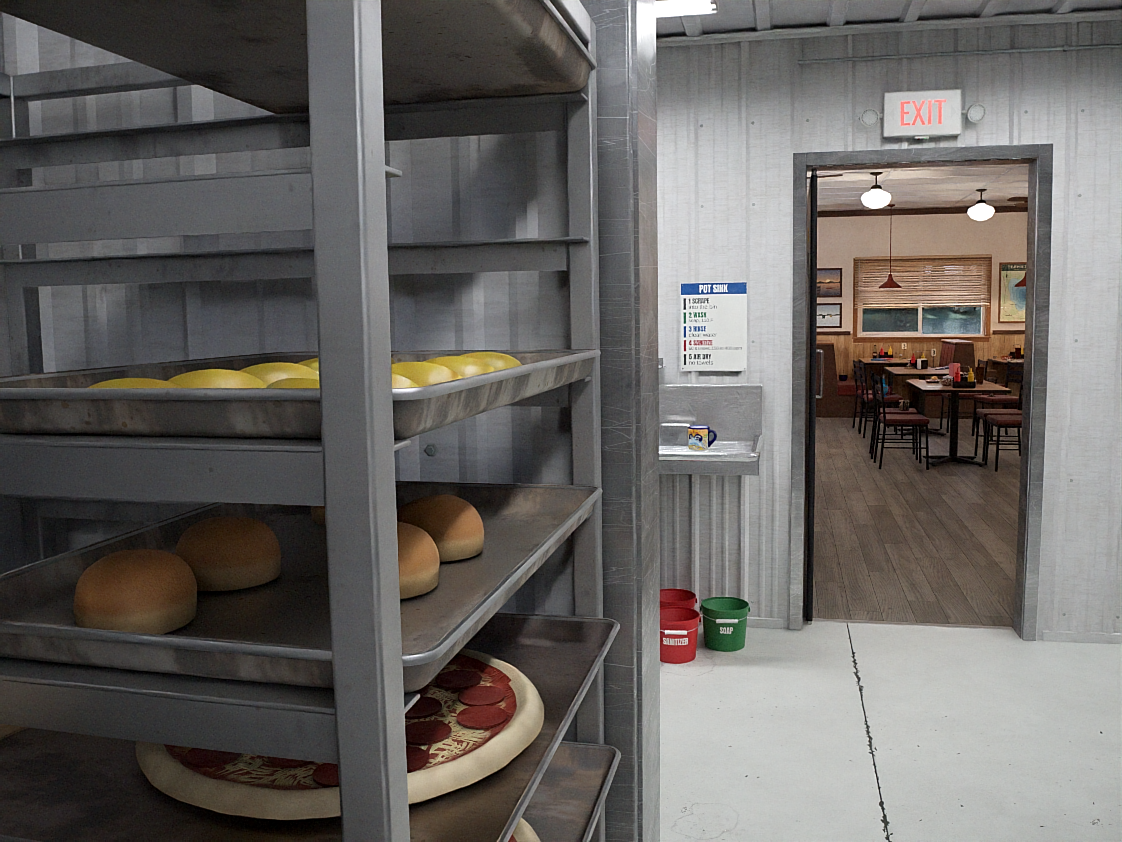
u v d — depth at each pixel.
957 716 3.396
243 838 0.565
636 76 0.920
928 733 3.265
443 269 0.904
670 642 3.968
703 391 4.311
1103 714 3.366
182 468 0.456
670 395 4.346
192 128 0.941
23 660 0.517
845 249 13.780
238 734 0.465
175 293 1.058
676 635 3.958
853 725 3.348
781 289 4.250
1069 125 3.903
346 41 0.388
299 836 0.567
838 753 3.137
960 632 4.285
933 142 4.042
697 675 3.852
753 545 4.400
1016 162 4.052
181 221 0.442
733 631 4.097
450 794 0.618
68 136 0.960
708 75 4.220
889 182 10.736
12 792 0.618
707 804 2.828
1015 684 3.669
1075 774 2.935
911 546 5.868
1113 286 3.943
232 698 0.465
